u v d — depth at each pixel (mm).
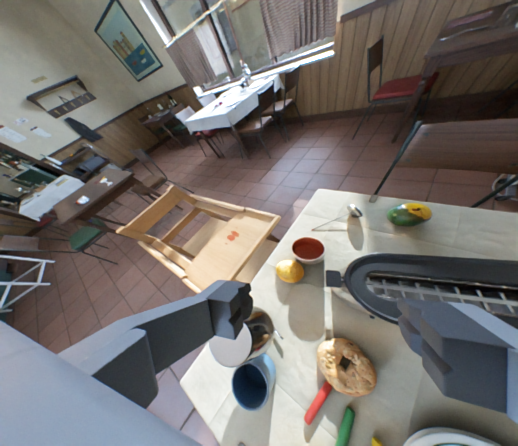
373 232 409
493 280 165
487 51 875
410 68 1470
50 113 2847
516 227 322
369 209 452
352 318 319
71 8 2372
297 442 250
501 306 261
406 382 251
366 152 1578
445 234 355
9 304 1822
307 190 1525
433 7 1158
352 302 220
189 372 354
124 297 1457
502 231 326
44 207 2067
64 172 3268
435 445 201
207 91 2826
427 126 508
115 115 3495
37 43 2505
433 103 1608
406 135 1540
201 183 2306
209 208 752
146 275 1536
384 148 1530
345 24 1401
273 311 373
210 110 1930
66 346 1334
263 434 266
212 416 299
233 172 2199
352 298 199
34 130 2806
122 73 3151
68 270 2047
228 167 2335
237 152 2545
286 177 1751
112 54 2826
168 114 3050
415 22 1244
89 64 2958
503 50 852
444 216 378
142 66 2769
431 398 235
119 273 1684
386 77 1592
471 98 1468
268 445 257
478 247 323
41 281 2099
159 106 3328
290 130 2408
